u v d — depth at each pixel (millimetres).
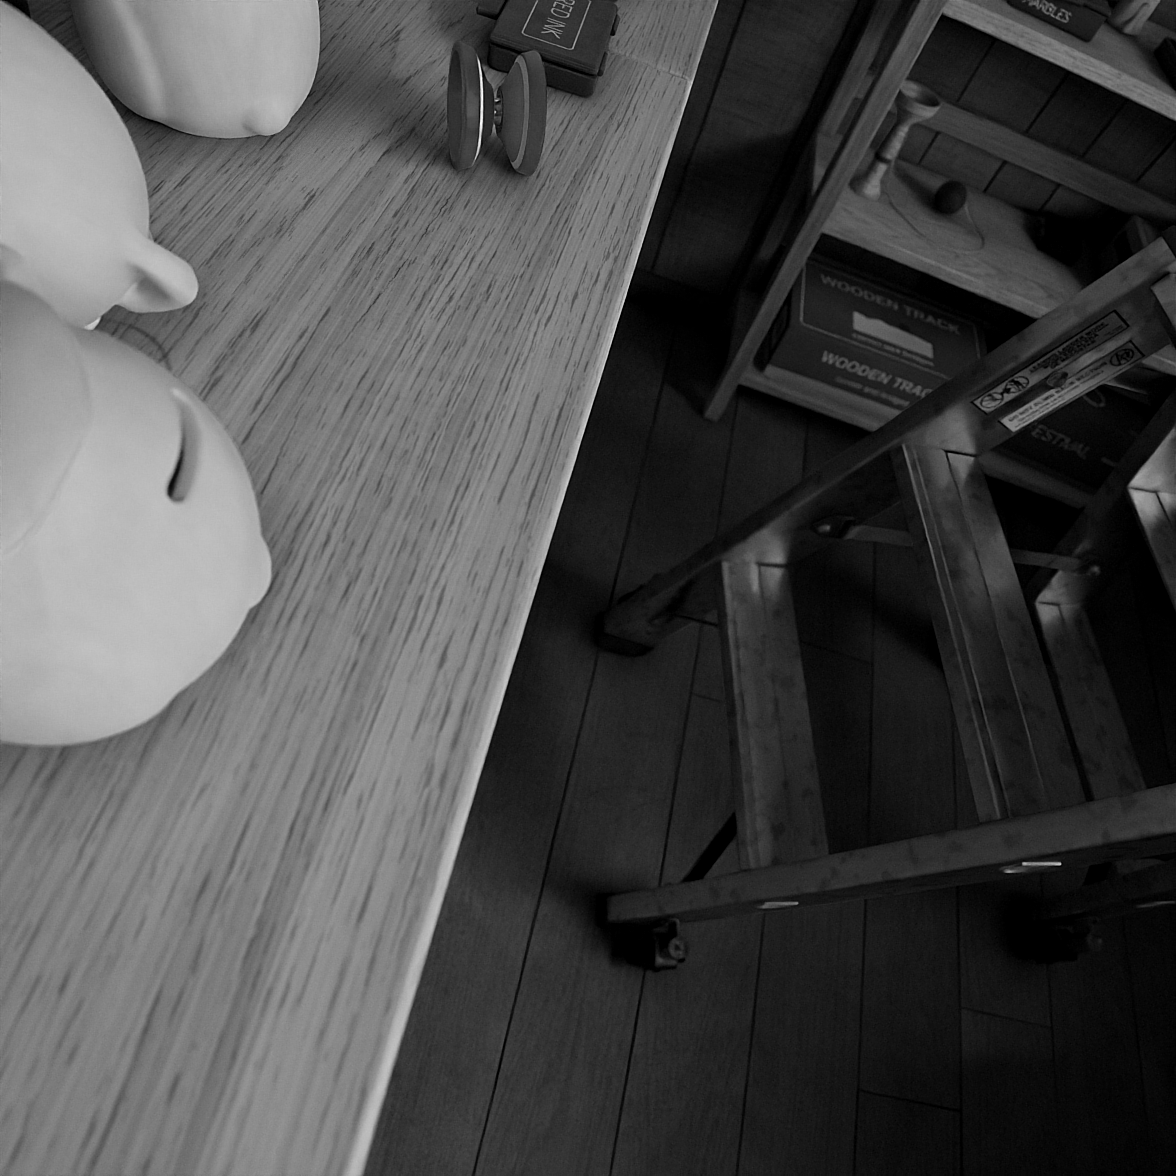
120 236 227
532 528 281
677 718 1094
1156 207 1143
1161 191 1132
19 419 140
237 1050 183
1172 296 518
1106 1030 1023
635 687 1101
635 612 1003
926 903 1050
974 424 674
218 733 219
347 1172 177
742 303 1398
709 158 1251
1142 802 449
